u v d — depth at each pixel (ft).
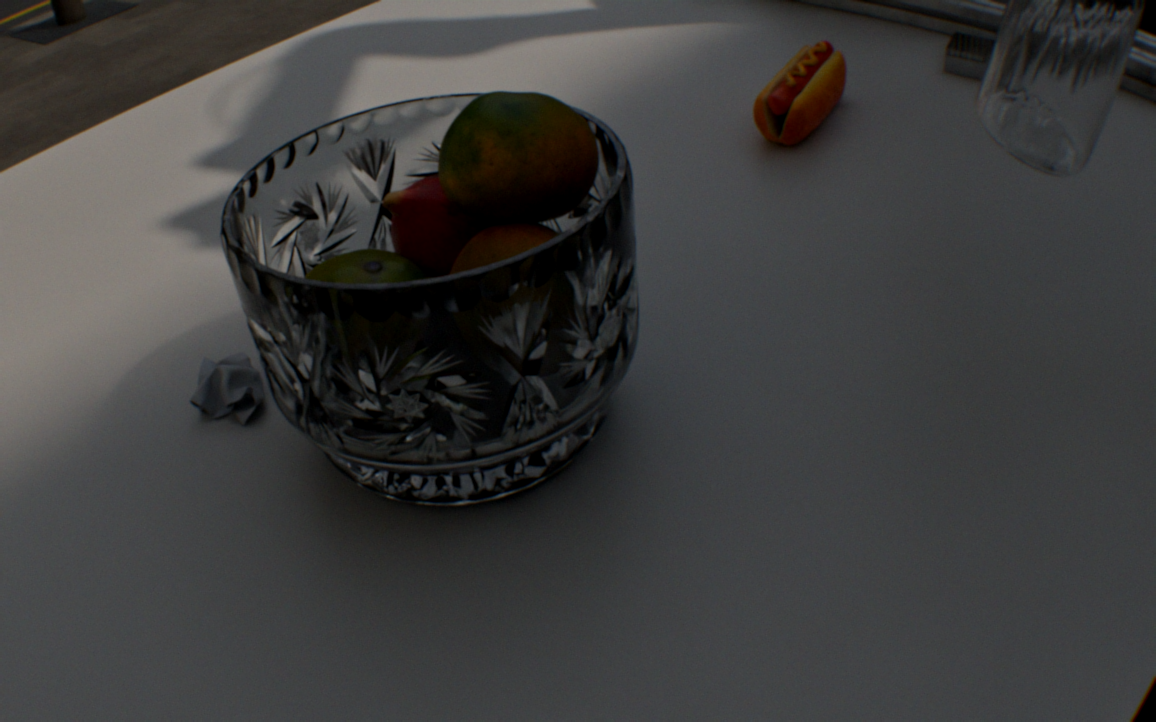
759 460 1.466
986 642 1.059
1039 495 1.239
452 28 3.588
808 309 1.767
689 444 1.531
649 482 1.478
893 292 1.755
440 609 1.343
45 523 1.633
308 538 1.510
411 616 1.341
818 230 1.991
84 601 1.458
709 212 2.134
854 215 2.015
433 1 3.955
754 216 2.086
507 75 3.065
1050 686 0.953
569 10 3.556
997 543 1.193
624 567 1.344
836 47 2.869
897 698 1.038
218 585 1.451
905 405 1.489
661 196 2.233
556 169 1.390
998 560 1.167
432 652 1.279
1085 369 1.432
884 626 1.141
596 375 1.373
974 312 1.647
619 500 1.458
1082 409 1.355
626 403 1.647
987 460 1.335
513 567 1.386
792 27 3.074
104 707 1.270
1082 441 1.296
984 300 1.669
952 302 1.688
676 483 1.464
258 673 1.293
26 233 2.714
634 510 1.434
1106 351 1.451
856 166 2.198
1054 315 1.578
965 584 1.154
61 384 2.006
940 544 1.228
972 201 1.972
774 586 1.251
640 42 3.141
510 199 1.410
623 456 1.539
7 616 1.447
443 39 3.491
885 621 1.147
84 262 2.478
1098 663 0.942
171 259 2.399
